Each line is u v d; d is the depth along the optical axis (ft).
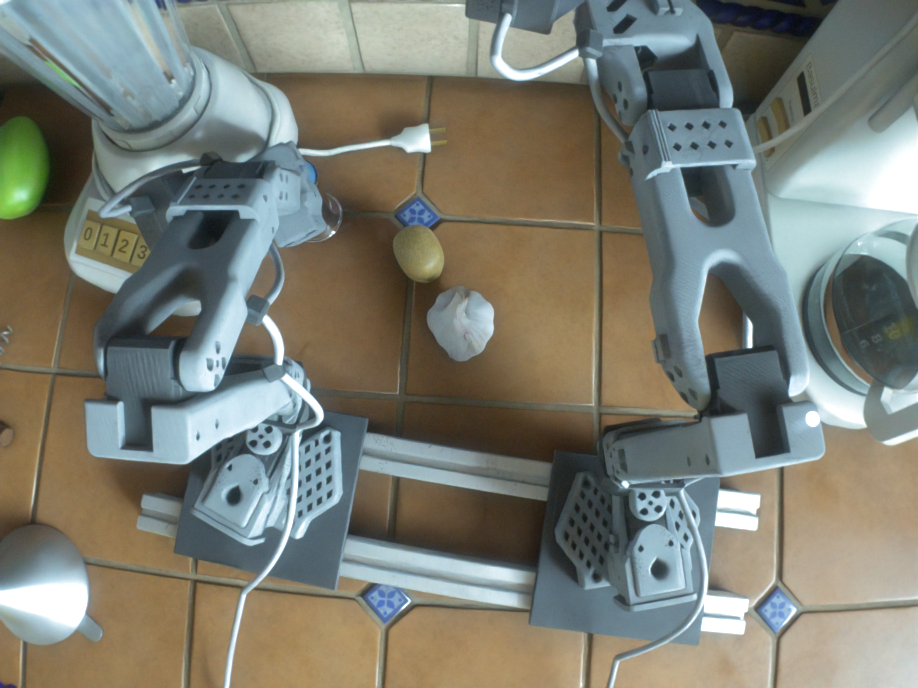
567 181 1.855
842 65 1.262
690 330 0.802
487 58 1.832
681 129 0.838
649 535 1.281
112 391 0.792
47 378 1.730
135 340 0.792
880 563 1.591
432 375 1.726
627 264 1.796
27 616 1.447
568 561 1.495
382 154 1.880
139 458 0.784
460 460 1.572
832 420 1.609
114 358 0.787
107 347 0.785
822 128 1.373
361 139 1.893
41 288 1.796
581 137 1.889
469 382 1.721
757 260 0.824
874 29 1.124
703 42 0.887
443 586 1.502
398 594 1.595
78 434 1.690
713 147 0.845
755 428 0.771
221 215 1.039
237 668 1.549
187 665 1.556
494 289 1.780
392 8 1.633
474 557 1.597
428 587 1.502
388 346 1.745
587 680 1.547
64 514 1.637
